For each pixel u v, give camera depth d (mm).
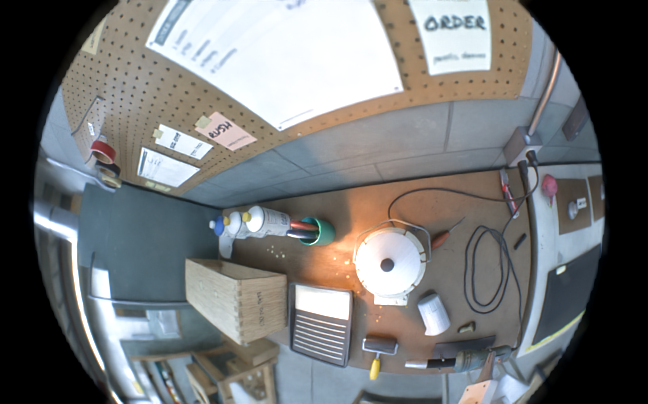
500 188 343
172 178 493
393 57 140
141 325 1879
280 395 1404
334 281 575
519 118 161
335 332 498
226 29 99
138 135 237
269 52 142
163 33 67
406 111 261
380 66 157
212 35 101
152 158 338
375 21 99
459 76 138
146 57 87
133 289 486
